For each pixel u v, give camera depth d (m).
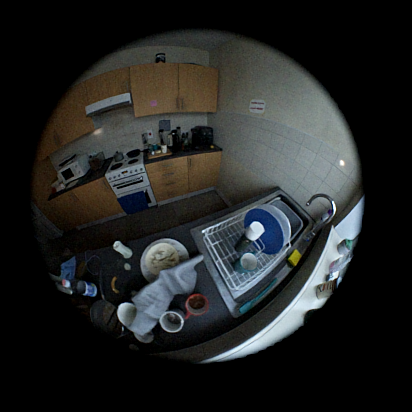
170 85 0.928
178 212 1.807
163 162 1.357
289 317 0.136
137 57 0.616
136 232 1.493
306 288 0.192
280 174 0.858
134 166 1.212
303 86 0.316
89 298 0.230
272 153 0.871
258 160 1.062
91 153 1.205
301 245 0.466
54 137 0.547
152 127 1.460
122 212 1.636
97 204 1.263
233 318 0.265
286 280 0.346
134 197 1.434
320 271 0.214
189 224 0.621
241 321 0.249
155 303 0.239
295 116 0.521
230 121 1.232
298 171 0.677
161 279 0.309
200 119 1.667
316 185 0.548
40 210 0.680
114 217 1.621
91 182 1.040
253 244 0.498
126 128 1.289
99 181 1.094
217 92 1.169
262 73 0.531
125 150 1.499
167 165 1.378
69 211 1.046
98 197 1.211
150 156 1.321
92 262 0.388
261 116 0.813
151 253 0.430
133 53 0.540
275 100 0.601
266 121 0.790
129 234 1.456
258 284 0.364
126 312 0.206
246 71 0.647
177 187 1.738
